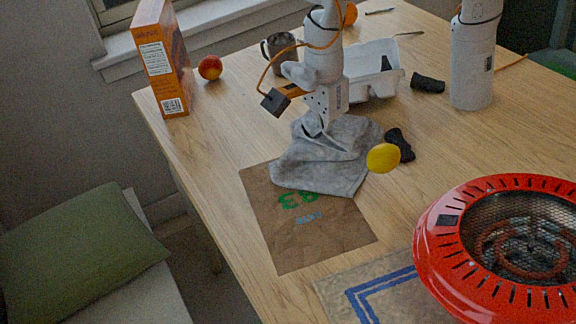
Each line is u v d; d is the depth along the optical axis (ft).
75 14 5.710
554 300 2.391
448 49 4.842
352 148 3.794
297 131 4.008
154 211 7.336
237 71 5.201
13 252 4.675
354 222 3.436
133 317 4.425
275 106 3.330
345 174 3.765
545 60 6.241
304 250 3.330
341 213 3.516
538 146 3.683
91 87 6.168
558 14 6.180
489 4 3.604
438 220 2.873
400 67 4.437
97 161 6.653
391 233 3.319
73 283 4.359
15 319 4.251
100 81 6.180
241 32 6.612
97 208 4.928
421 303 2.891
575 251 2.854
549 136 3.740
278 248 3.379
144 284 4.676
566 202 2.838
